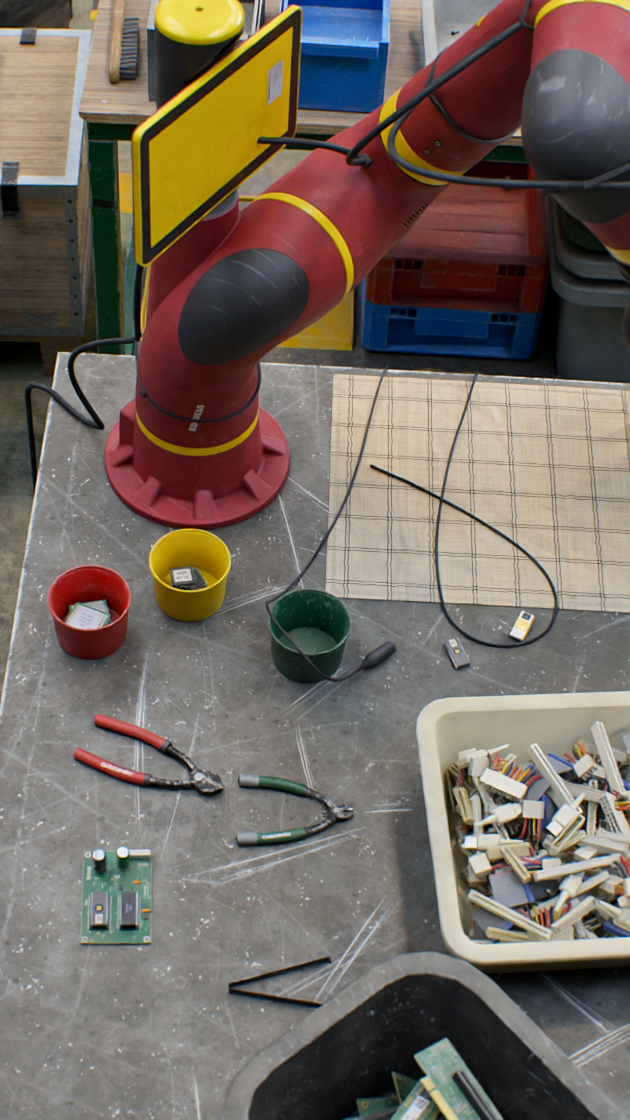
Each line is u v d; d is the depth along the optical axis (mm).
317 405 2249
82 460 2181
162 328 1949
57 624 1975
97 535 2111
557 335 3288
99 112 2682
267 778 1906
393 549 2113
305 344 3315
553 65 1600
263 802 1900
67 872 1841
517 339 3266
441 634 2042
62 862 1848
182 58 1714
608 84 1580
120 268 2942
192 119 1746
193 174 1798
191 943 1798
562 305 3177
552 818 1804
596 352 3207
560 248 3037
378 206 1930
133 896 1813
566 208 1646
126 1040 1732
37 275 3292
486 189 3413
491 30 1743
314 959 1792
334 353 3308
